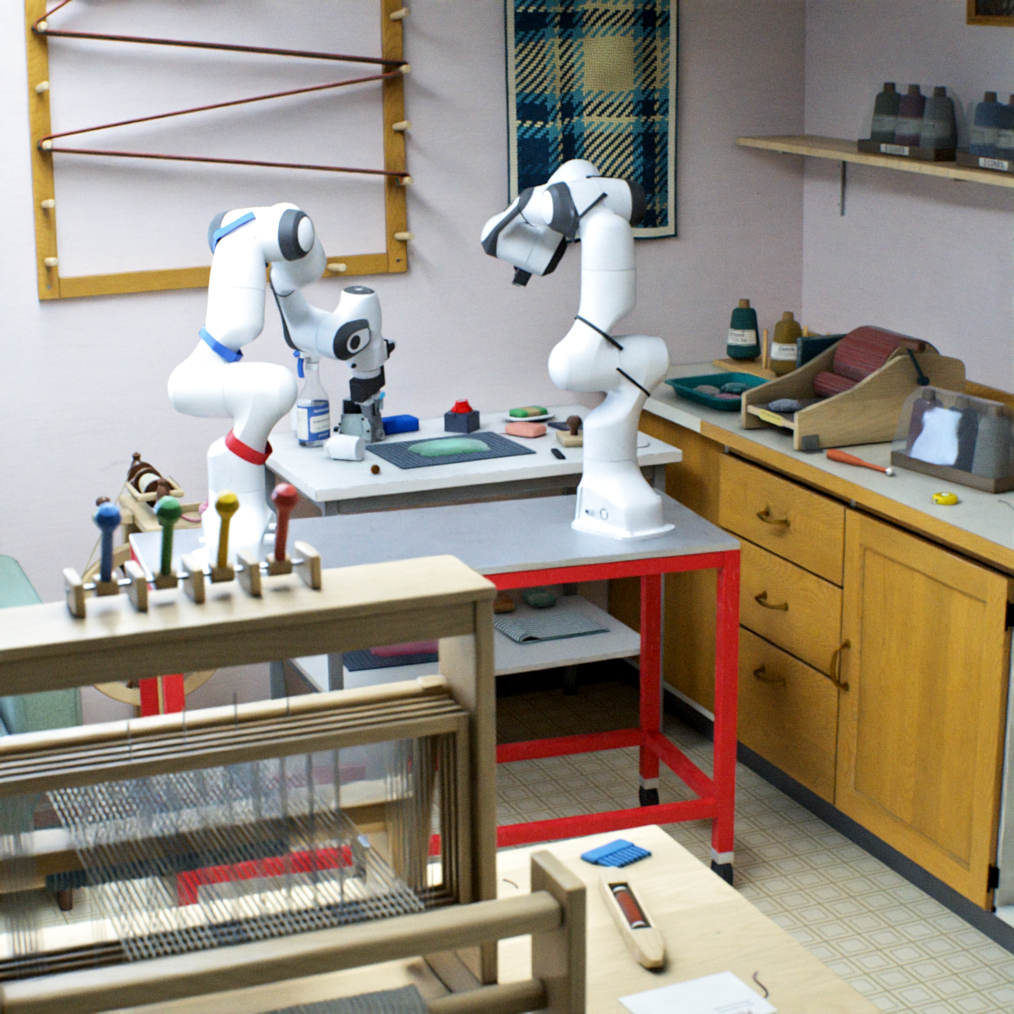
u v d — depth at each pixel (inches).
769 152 210.37
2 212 182.83
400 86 193.12
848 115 202.89
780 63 208.45
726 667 161.70
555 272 204.60
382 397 192.38
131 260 188.37
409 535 162.61
